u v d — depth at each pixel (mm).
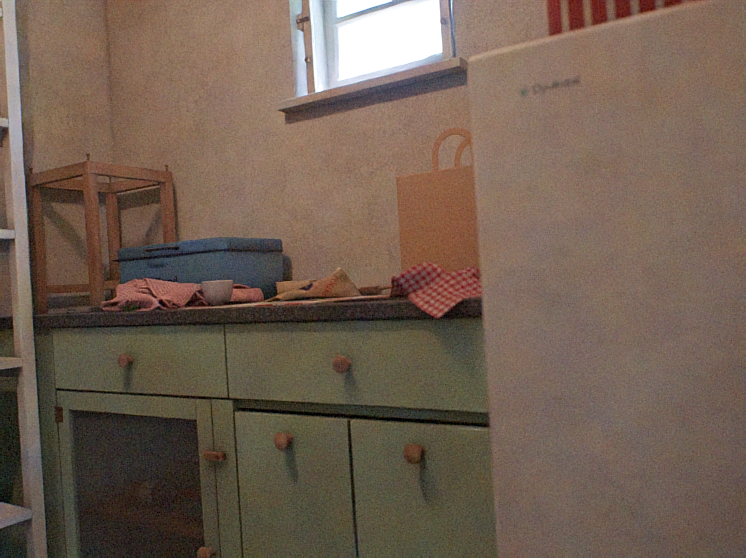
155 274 1756
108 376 1586
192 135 2098
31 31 2064
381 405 1186
